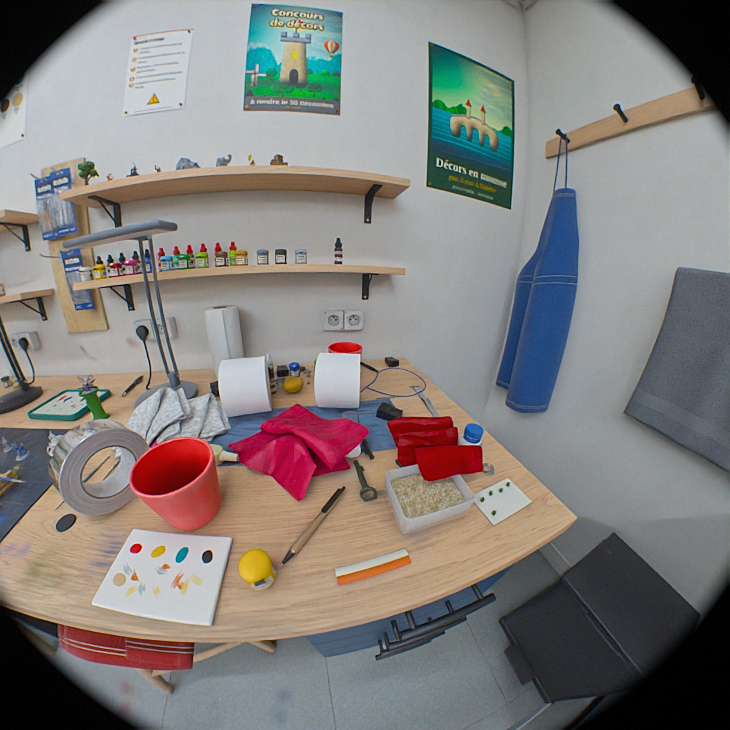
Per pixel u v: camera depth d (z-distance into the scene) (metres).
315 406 0.530
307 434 0.346
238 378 0.417
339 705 0.309
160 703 0.221
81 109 0.312
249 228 0.600
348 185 0.557
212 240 0.585
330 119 0.527
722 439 0.216
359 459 0.376
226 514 0.255
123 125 0.380
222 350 0.584
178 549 0.193
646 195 0.353
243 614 0.150
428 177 0.652
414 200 0.675
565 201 0.551
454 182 0.674
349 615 0.160
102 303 0.544
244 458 0.348
